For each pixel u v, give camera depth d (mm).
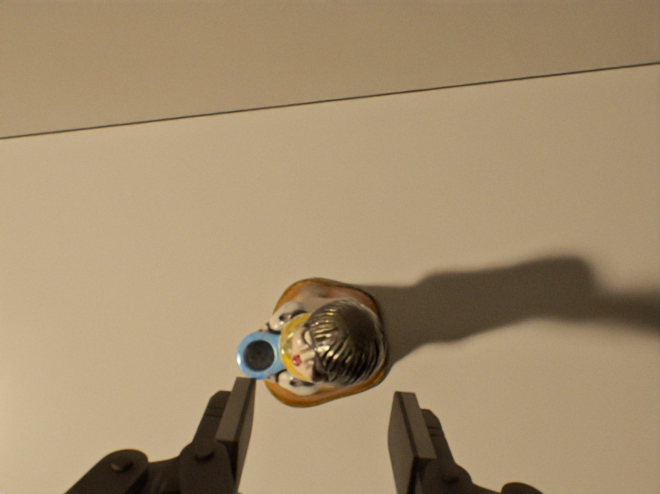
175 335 290
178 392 286
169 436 282
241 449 142
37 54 226
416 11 228
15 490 278
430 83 304
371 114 309
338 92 301
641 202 301
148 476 121
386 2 219
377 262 296
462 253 297
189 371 287
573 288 294
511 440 282
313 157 305
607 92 311
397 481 152
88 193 302
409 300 293
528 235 298
